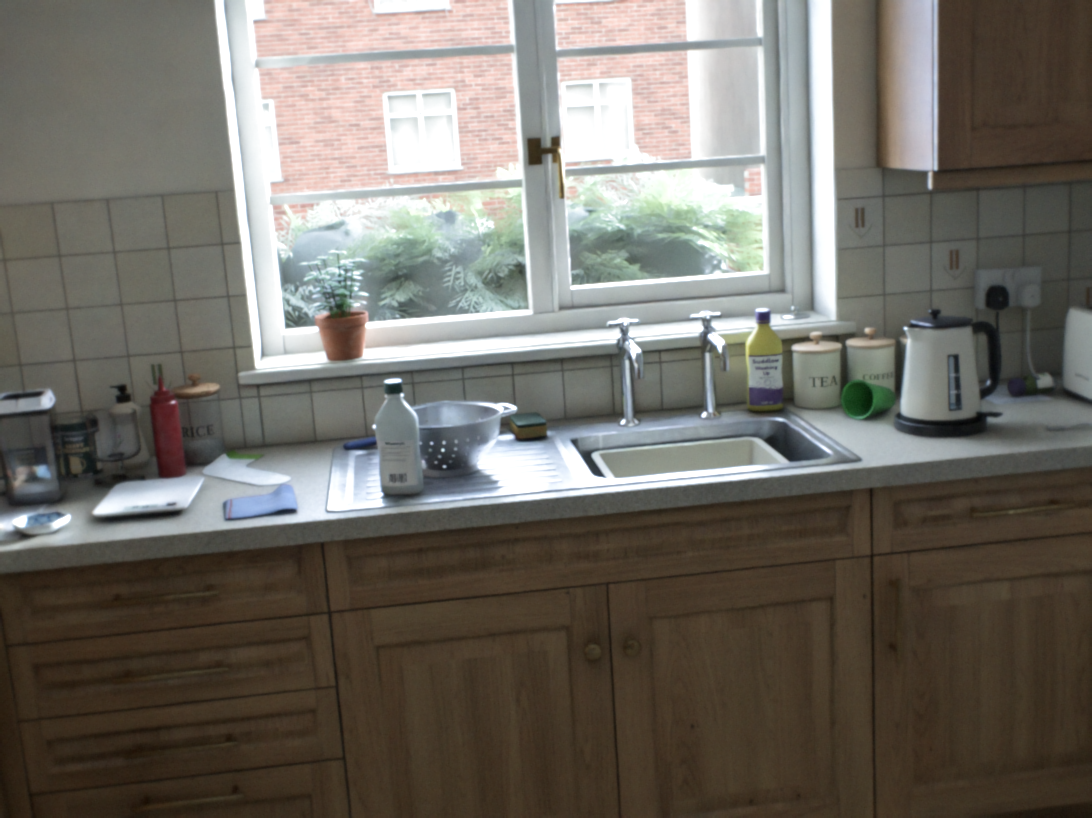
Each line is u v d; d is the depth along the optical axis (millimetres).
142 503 2421
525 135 2989
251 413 2868
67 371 2799
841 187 2936
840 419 2797
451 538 2387
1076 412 2728
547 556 2421
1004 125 2640
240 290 2812
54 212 2730
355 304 2915
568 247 3078
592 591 2443
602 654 2471
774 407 2897
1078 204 3017
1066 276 3048
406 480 2426
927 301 3017
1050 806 2741
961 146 2629
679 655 2493
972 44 2592
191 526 2319
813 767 2578
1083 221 3027
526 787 2507
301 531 2309
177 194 2756
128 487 2541
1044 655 2594
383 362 2863
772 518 2468
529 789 2509
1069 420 2666
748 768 2560
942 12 2570
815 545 2482
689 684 2508
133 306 2789
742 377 2996
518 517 2355
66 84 2690
